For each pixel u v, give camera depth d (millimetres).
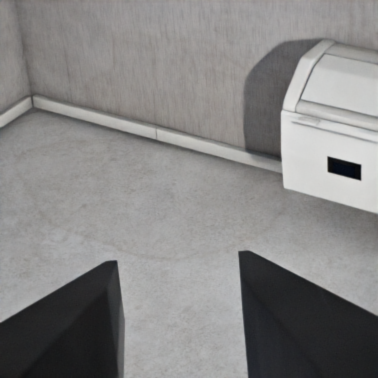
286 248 2492
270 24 2560
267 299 123
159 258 2498
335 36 2476
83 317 124
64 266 2501
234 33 2632
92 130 3022
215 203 2669
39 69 3078
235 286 2389
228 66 2691
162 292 2392
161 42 2776
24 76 3106
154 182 2772
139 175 2805
